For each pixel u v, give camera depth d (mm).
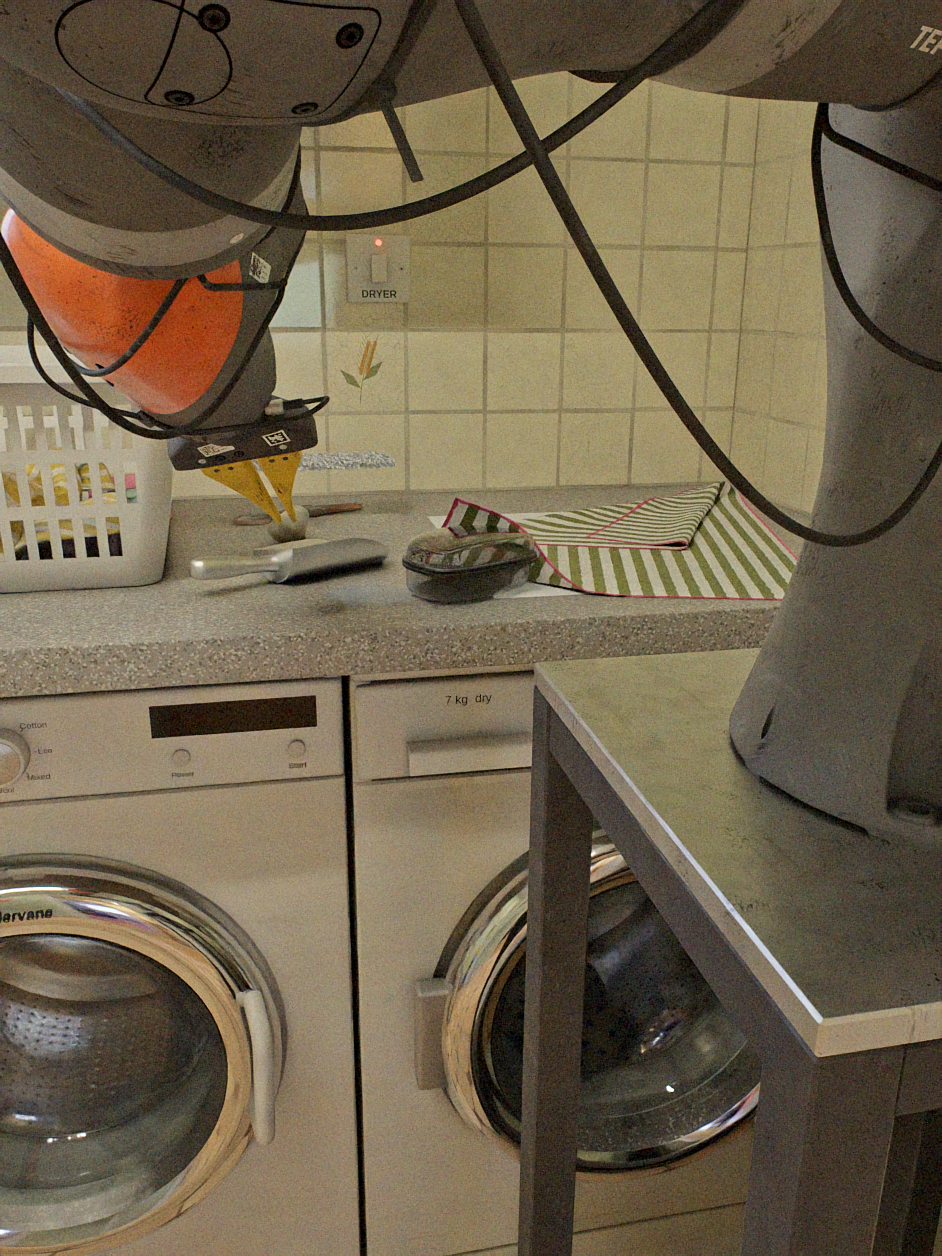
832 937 406
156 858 991
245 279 591
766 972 397
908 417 472
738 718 577
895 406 477
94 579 980
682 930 481
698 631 942
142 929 959
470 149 1357
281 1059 1063
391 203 1357
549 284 1431
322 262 1362
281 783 995
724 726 605
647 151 1405
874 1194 391
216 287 535
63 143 370
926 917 420
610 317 1463
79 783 948
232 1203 1133
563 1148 798
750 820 497
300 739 981
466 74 282
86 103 323
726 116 1413
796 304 1351
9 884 934
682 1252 1276
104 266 446
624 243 1436
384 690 962
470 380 1448
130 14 219
